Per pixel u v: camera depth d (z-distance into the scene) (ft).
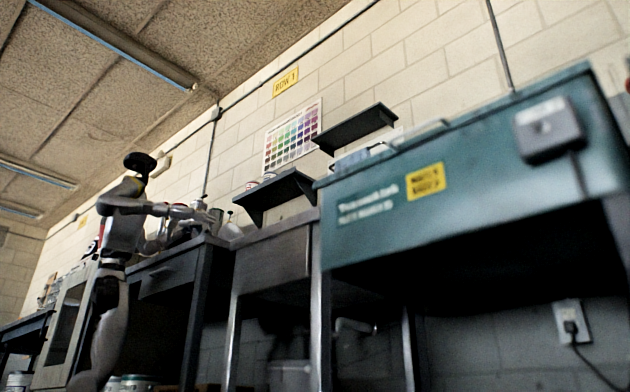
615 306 3.807
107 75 10.751
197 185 10.631
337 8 8.885
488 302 4.600
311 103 8.354
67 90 11.273
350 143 7.141
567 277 3.780
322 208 4.008
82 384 4.310
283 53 9.978
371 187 3.659
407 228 3.242
